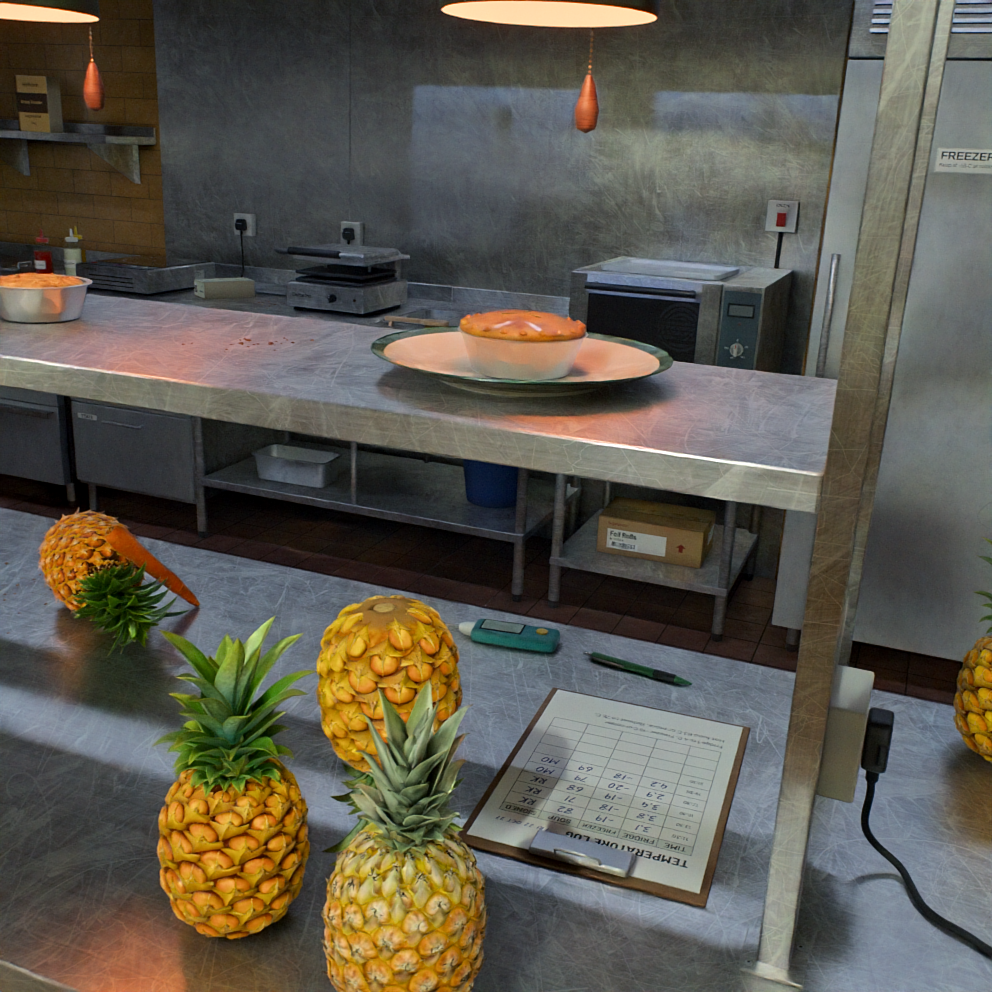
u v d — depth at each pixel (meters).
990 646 1.133
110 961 0.830
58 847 0.956
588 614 3.679
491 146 4.028
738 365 3.282
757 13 3.570
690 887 0.933
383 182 4.231
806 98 3.581
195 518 4.417
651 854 0.974
